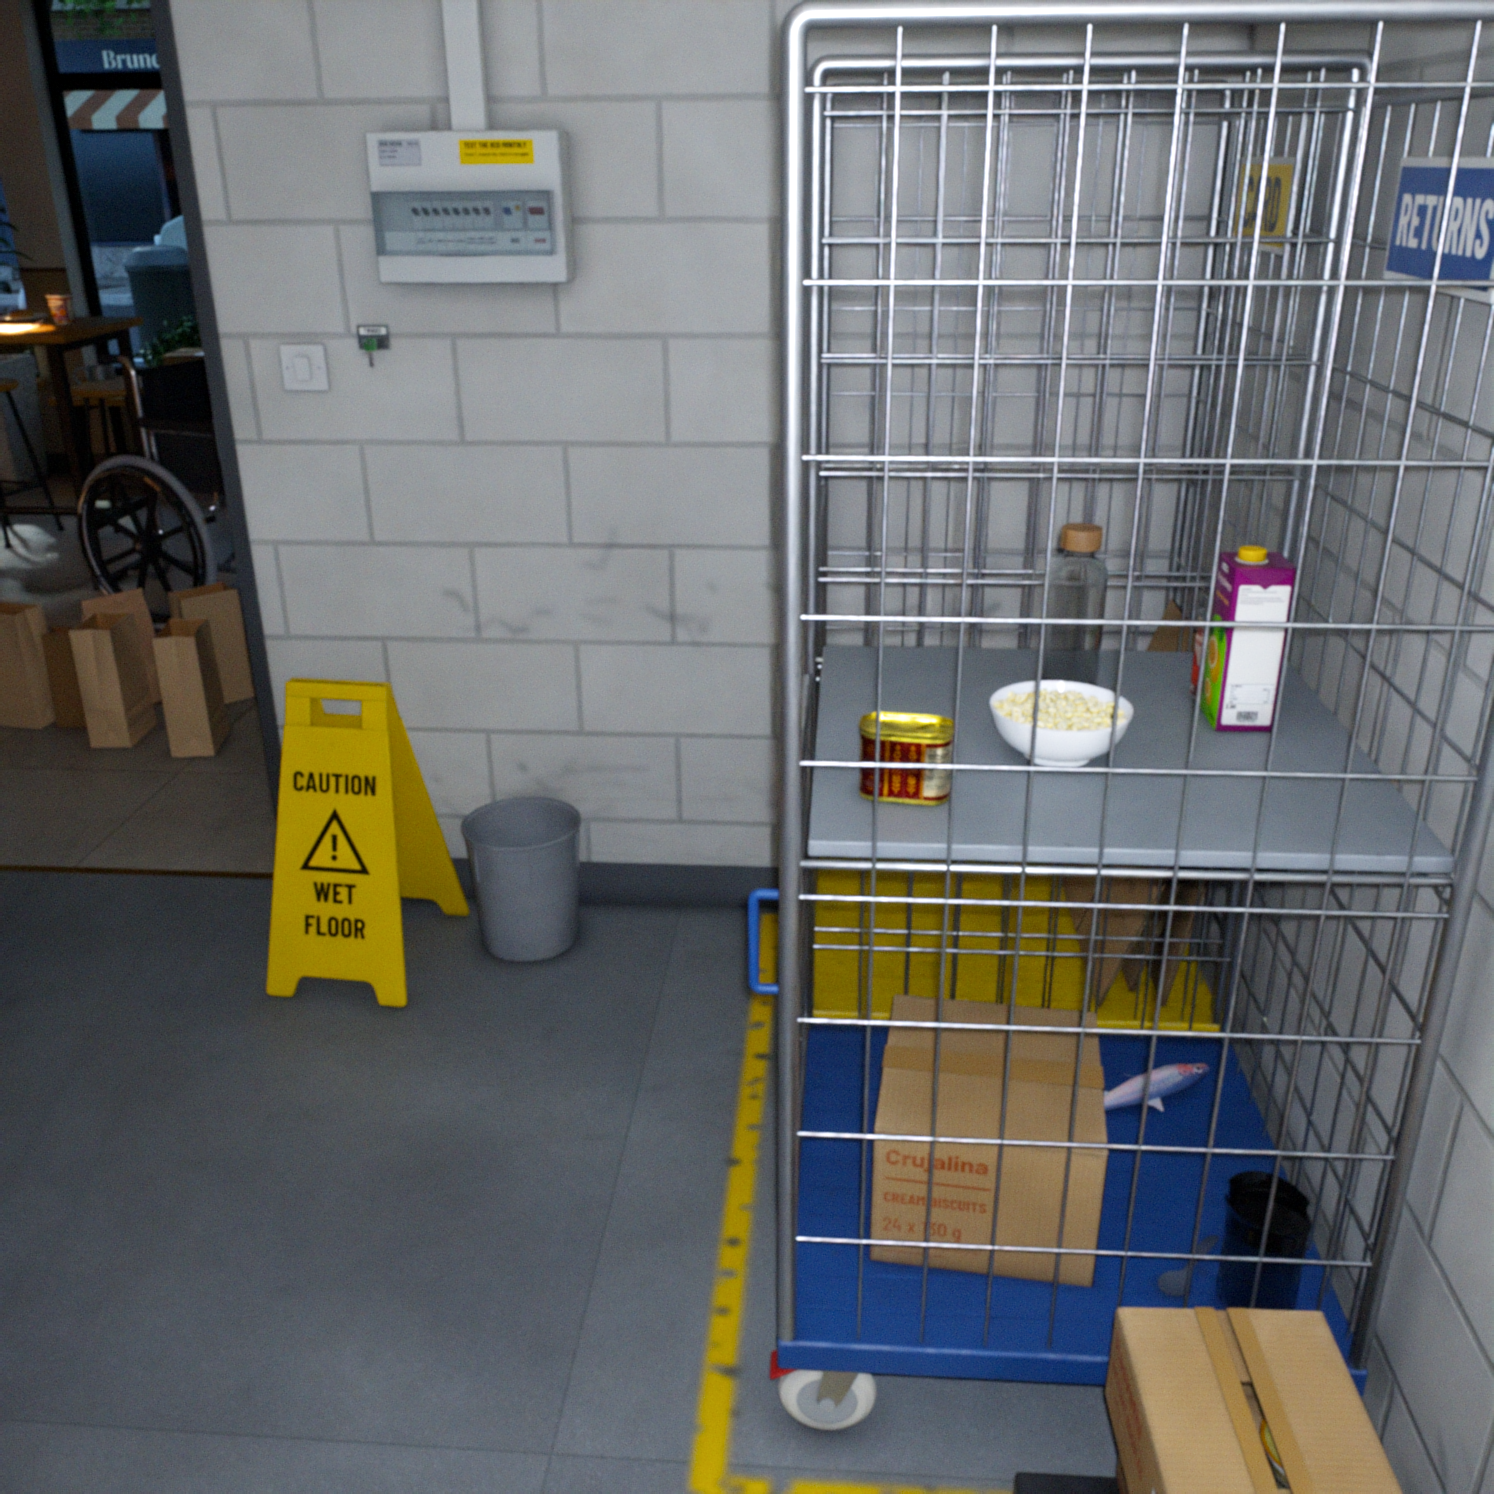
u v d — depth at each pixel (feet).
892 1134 5.528
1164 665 6.199
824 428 8.377
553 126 7.968
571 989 8.927
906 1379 6.055
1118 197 7.897
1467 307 4.807
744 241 8.138
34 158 22.032
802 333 3.930
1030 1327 5.464
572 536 8.918
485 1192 7.174
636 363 8.460
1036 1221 5.566
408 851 9.459
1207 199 7.866
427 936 9.548
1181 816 4.443
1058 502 8.604
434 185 7.872
